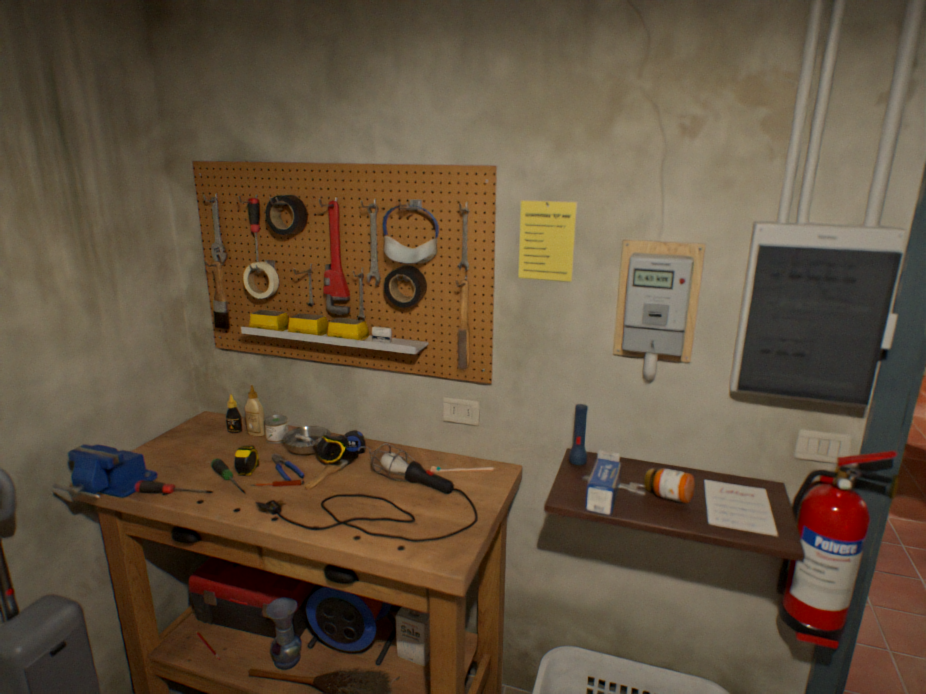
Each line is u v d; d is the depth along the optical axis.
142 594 1.908
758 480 1.627
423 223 1.721
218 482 1.754
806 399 1.482
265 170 1.841
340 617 1.884
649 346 1.566
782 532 1.406
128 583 1.854
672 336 1.540
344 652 1.967
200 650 1.972
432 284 1.767
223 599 2.022
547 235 1.633
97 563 1.896
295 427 2.102
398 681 1.862
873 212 1.347
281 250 1.904
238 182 1.885
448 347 1.808
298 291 1.927
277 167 1.824
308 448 1.885
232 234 1.948
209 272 2.022
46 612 1.564
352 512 1.613
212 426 2.106
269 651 1.970
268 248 1.918
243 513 1.606
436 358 1.832
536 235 1.643
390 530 1.538
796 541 1.374
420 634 1.882
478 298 1.732
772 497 1.547
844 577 1.474
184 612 2.154
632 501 1.526
